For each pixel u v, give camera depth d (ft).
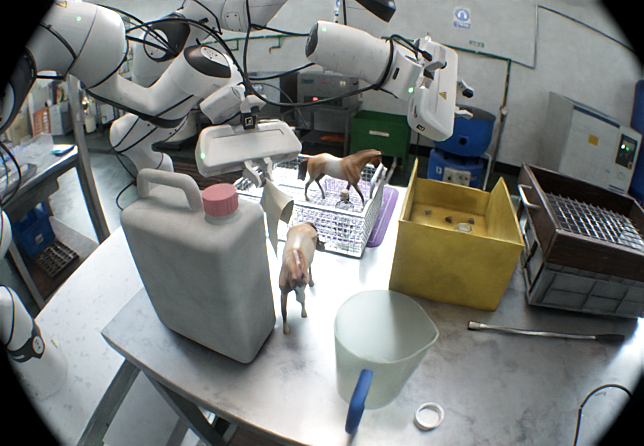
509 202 1.847
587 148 6.698
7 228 1.130
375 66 1.568
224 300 1.163
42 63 0.758
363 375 0.972
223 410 1.194
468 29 8.667
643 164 6.166
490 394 1.238
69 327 1.839
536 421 1.040
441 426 1.131
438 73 1.702
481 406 1.189
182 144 12.043
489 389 1.264
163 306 1.405
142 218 1.152
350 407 0.900
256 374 1.383
